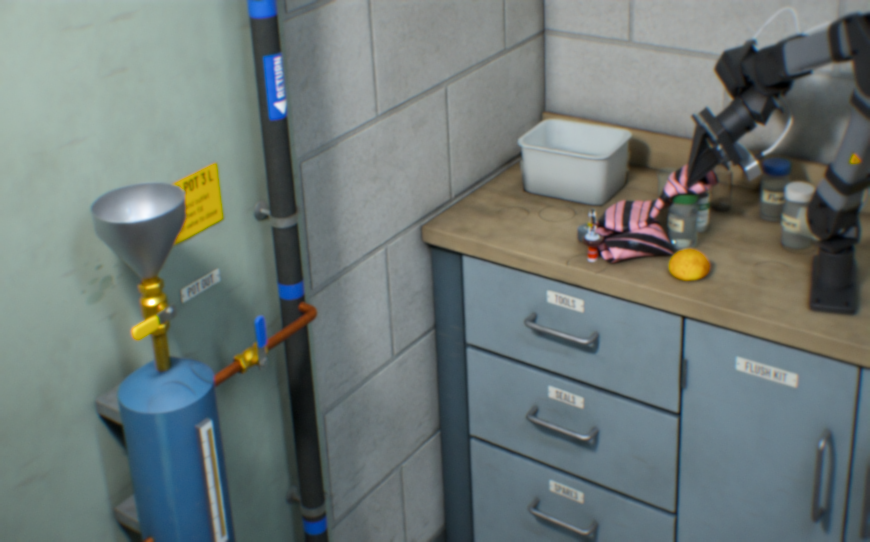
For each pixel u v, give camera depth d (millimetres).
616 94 2591
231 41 1836
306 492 2107
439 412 2585
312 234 2116
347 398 2296
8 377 1609
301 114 2032
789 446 2042
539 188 2471
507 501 2509
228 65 1840
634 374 2193
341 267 2203
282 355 2078
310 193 2090
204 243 1869
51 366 1666
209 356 1926
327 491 2263
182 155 1796
